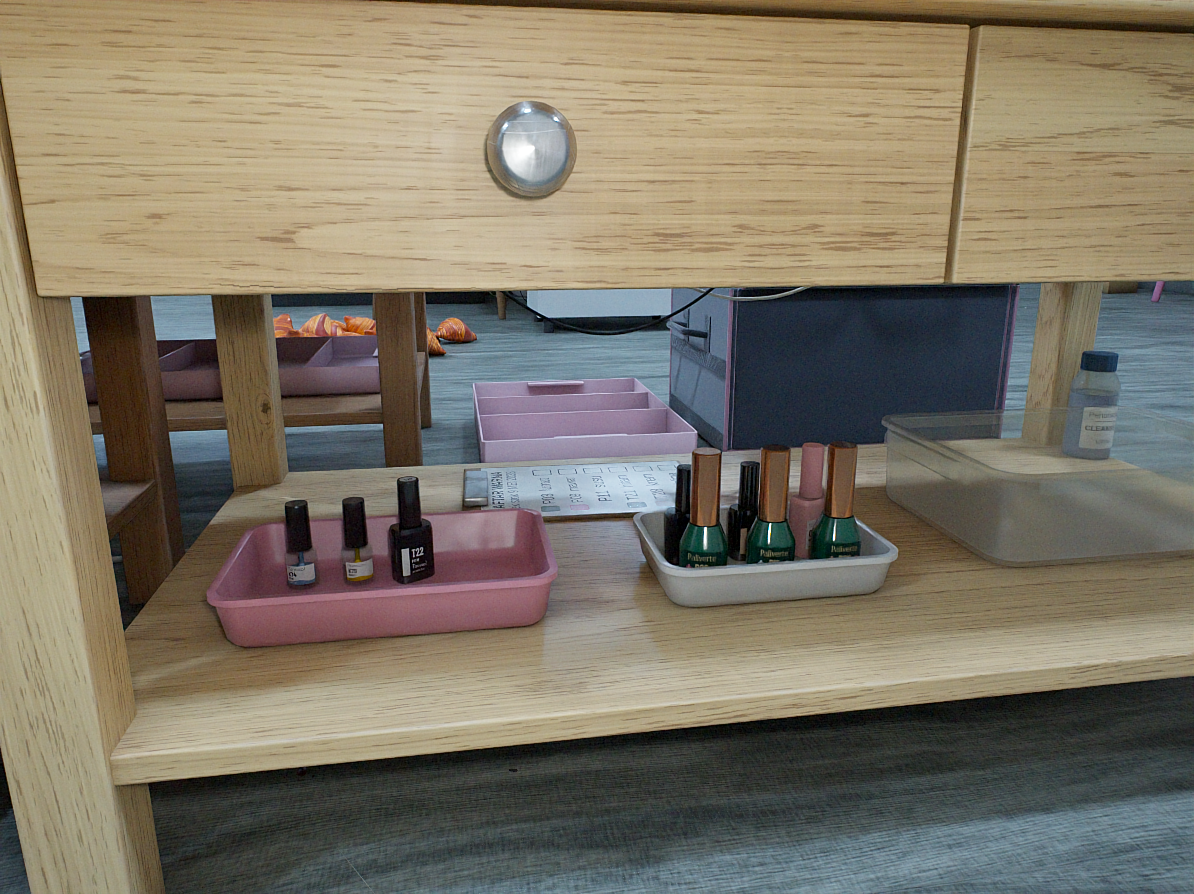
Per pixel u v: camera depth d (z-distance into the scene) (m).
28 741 0.371
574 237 0.359
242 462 0.767
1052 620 0.513
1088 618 0.516
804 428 1.262
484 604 0.490
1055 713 0.612
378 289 0.351
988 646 0.482
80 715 0.372
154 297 3.800
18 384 0.334
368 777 0.543
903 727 0.596
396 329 0.957
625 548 0.625
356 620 0.480
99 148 0.321
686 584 0.517
